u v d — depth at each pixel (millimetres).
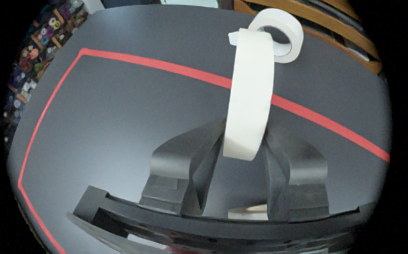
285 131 100
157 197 70
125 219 67
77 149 289
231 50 319
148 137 276
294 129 247
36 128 336
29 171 291
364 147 210
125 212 66
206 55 321
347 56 285
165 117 284
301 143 80
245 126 106
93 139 290
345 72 270
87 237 222
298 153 71
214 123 123
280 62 288
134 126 287
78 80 361
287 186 66
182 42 345
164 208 66
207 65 312
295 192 61
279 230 52
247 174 235
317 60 289
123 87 322
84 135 297
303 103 260
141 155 267
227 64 307
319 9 406
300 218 52
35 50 1111
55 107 345
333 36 514
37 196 262
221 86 291
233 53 316
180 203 67
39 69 1290
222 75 299
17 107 1105
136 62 342
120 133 286
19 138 344
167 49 343
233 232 55
